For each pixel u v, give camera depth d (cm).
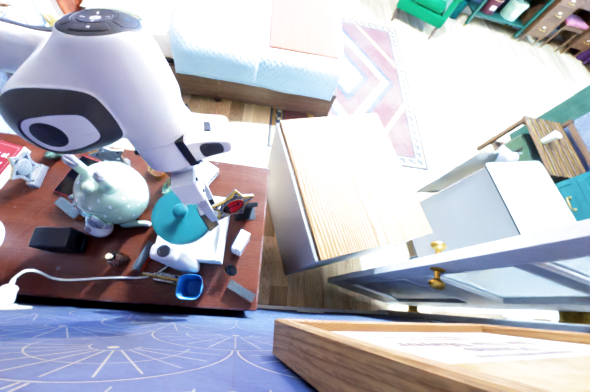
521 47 378.9
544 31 360.7
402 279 106.6
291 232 136.1
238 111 225.8
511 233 121.4
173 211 54.2
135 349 25.5
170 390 15.5
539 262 56.8
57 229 63.6
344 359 14.0
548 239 49.4
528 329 29.5
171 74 27.3
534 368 13.5
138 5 163.8
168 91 26.7
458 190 149.9
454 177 169.0
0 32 26.7
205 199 43.0
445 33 352.4
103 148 73.3
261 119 226.6
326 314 121.7
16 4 137.2
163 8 181.6
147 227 76.9
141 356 23.0
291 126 129.6
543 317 161.1
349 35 305.8
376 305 175.1
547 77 355.0
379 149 133.6
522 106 311.3
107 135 26.1
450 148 254.8
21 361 18.4
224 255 77.5
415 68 302.6
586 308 72.1
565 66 381.0
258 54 175.9
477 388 7.3
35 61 22.1
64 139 25.2
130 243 74.1
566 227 47.0
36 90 22.3
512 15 358.3
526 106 313.0
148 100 25.3
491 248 61.3
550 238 49.1
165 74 26.0
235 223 82.4
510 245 56.8
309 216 110.0
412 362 9.8
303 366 18.8
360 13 333.1
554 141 208.5
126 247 73.4
